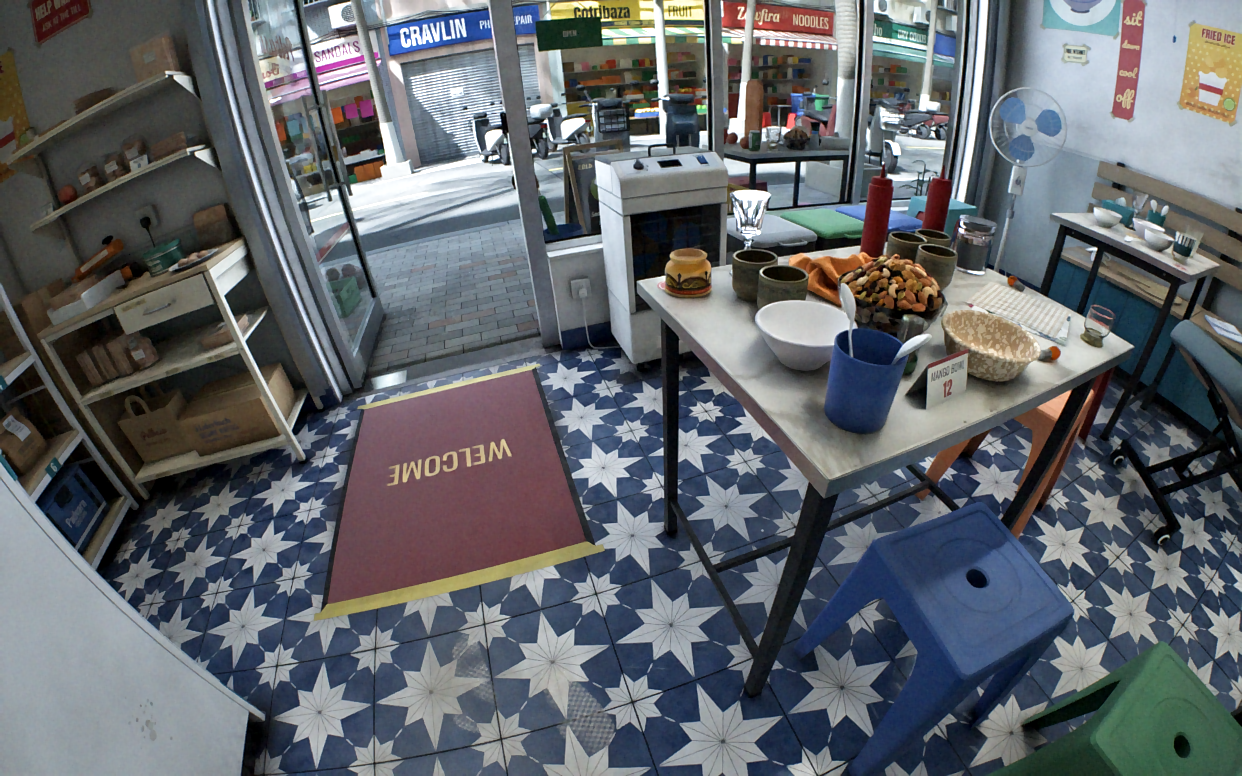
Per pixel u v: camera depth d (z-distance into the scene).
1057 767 0.414
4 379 0.912
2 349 1.079
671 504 1.227
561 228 2.368
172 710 0.613
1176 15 0.900
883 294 0.601
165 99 1.165
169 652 0.669
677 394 1.037
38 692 0.350
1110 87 1.427
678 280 0.828
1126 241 1.123
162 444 1.564
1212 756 0.261
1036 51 1.742
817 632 0.891
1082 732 0.413
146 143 1.215
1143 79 1.235
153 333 1.585
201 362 1.374
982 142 2.192
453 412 1.896
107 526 1.313
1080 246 1.911
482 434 1.760
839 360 0.482
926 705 0.567
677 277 0.826
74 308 1.101
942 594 0.610
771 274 0.751
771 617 0.736
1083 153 1.731
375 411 1.955
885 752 0.650
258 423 1.599
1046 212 2.082
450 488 1.536
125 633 0.575
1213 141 1.014
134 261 1.411
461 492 1.516
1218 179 1.055
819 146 2.650
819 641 0.883
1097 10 1.287
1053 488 1.134
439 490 1.531
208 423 1.529
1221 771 0.238
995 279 0.844
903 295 0.590
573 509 1.420
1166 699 0.361
